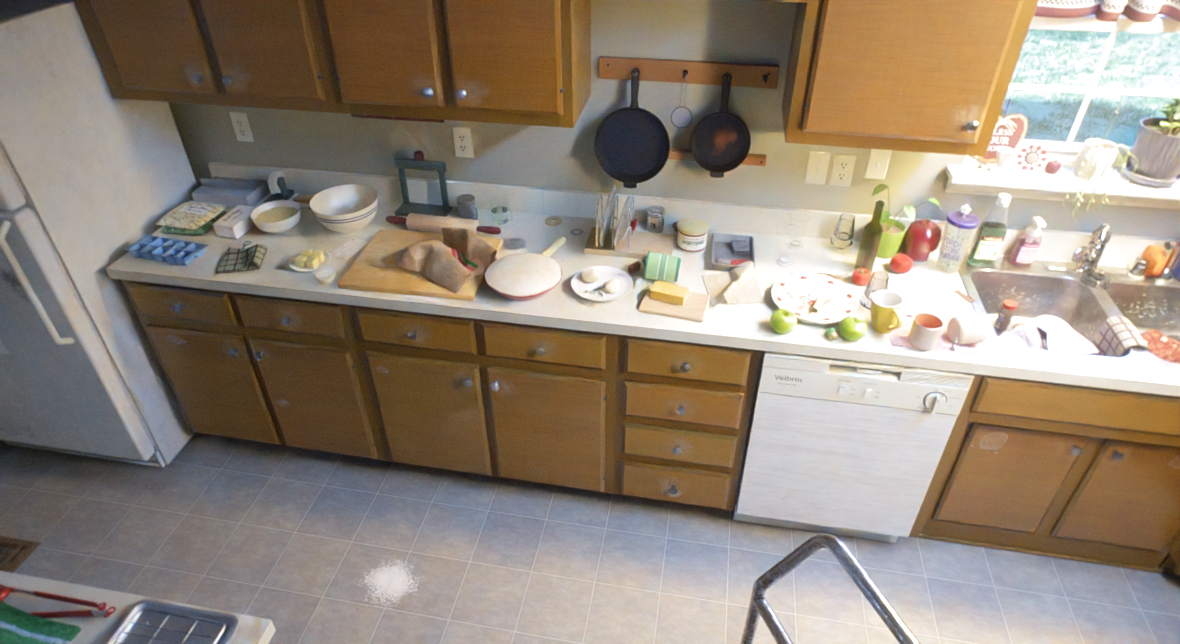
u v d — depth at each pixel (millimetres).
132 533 2678
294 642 2332
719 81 2327
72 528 2698
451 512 2750
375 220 2703
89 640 1379
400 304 2290
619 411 2434
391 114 2295
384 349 2471
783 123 2221
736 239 2528
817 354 2104
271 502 2791
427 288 2301
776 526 2688
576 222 2680
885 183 2439
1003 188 2295
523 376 2395
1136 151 2205
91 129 2389
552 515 2736
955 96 1931
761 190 2538
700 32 2269
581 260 2467
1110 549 2511
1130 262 2417
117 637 1359
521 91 2150
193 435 3081
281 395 2681
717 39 2271
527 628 2368
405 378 2505
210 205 2691
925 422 2188
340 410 2668
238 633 1387
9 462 2965
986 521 2516
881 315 2078
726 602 2439
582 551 2607
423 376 2483
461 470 2738
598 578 2517
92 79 2373
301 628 2371
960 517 2528
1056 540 2534
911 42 1875
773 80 2294
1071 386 2038
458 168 2711
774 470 2423
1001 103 1939
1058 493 2408
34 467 2942
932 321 2074
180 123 2823
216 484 2864
